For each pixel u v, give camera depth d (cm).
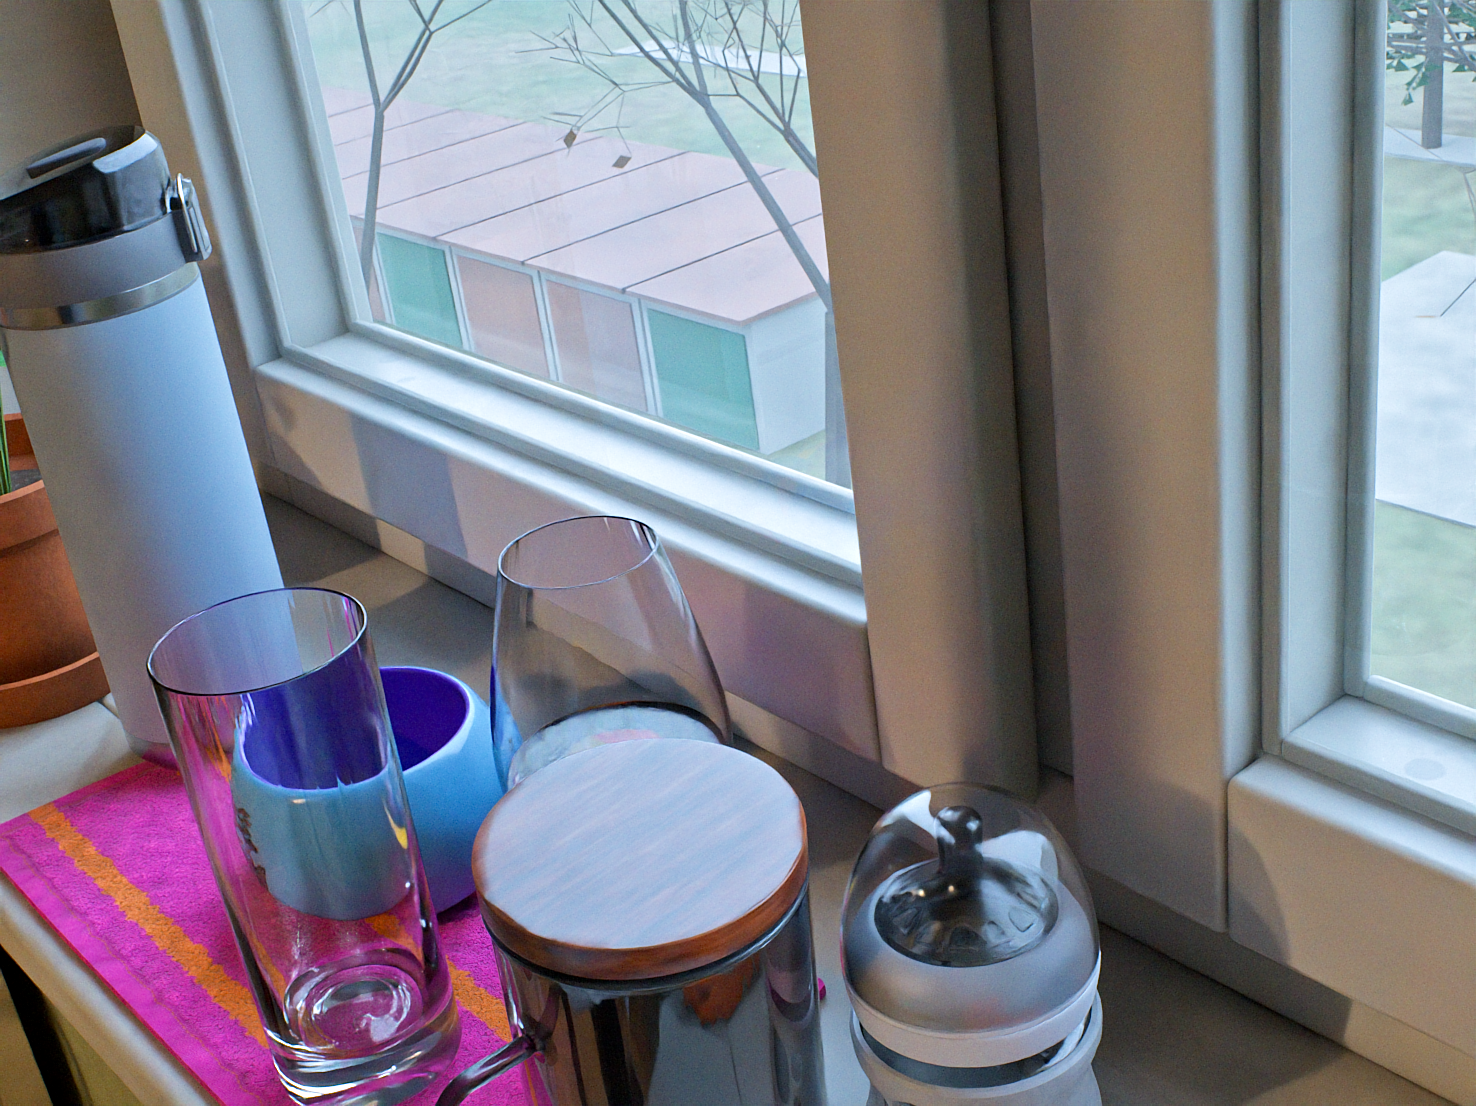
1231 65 45.2
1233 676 52.7
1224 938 59.9
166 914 71.4
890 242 55.8
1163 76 45.9
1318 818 51.6
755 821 49.4
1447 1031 50.7
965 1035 48.4
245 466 77.3
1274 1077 57.1
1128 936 63.9
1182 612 52.4
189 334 73.2
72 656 87.6
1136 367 50.2
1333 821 51.3
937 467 58.1
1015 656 60.6
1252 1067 57.6
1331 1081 56.6
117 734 85.2
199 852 74.9
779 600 67.5
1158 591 52.8
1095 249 49.8
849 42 53.8
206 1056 63.7
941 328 55.5
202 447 74.5
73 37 96.3
